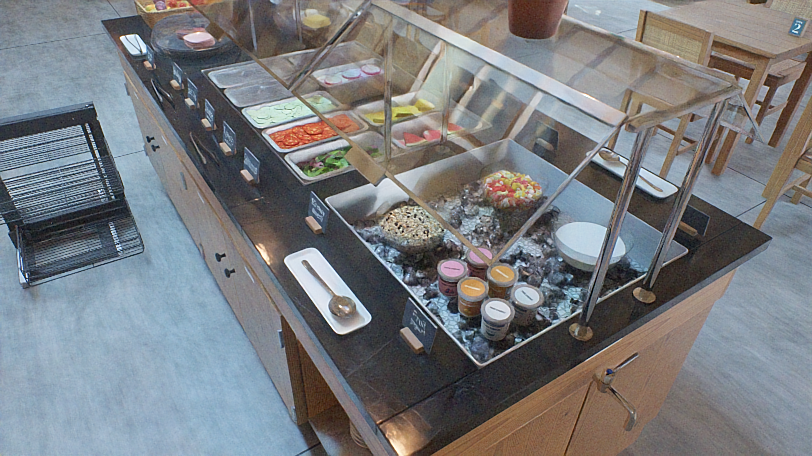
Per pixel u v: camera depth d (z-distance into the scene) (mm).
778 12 3316
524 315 1243
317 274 1239
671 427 1940
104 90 4011
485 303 1222
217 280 2296
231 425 1910
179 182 2308
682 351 1610
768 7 3615
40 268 2487
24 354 2131
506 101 1914
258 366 2109
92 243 2659
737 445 1891
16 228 2474
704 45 2689
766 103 3408
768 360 2184
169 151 2260
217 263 2138
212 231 1986
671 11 3286
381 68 2292
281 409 1964
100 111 3749
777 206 3028
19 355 2126
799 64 3469
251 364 2116
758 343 2252
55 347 2160
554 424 1325
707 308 1518
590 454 1652
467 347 1249
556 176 1653
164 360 2122
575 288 1409
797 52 2995
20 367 2083
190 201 2217
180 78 1989
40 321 2264
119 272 2504
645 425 1944
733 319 2355
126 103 3853
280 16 2628
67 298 2369
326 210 1333
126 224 2781
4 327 2235
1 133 2266
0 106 3776
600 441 1636
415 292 1383
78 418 1919
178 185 2366
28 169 3162
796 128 2833
